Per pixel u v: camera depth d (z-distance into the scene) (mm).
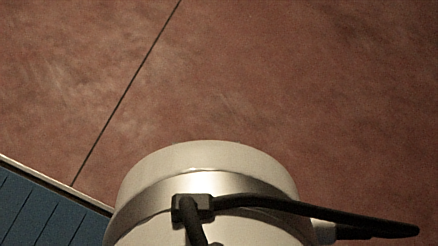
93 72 1583
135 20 1625
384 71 1569
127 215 195
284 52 1588
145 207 190
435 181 1480
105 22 1625
